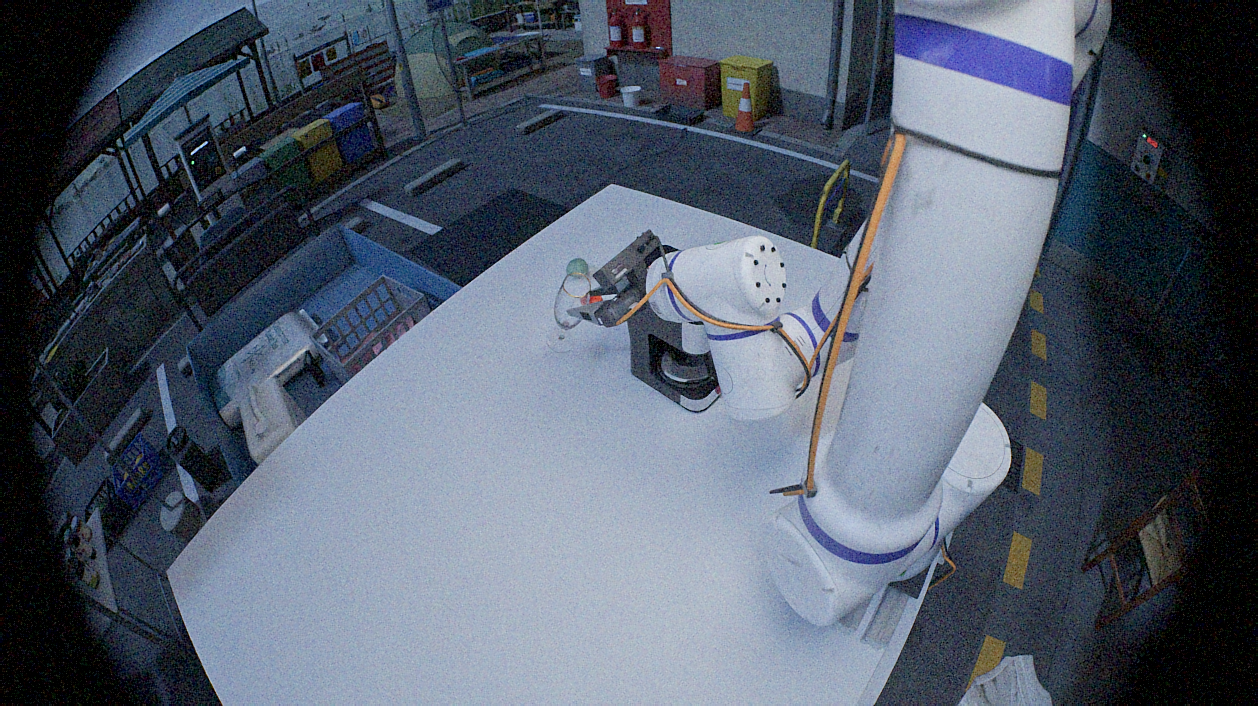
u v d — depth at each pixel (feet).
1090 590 3.884
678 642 2.203
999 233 0.654
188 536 5.317
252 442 3.807
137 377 8.446
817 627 2.167
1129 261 7.053
